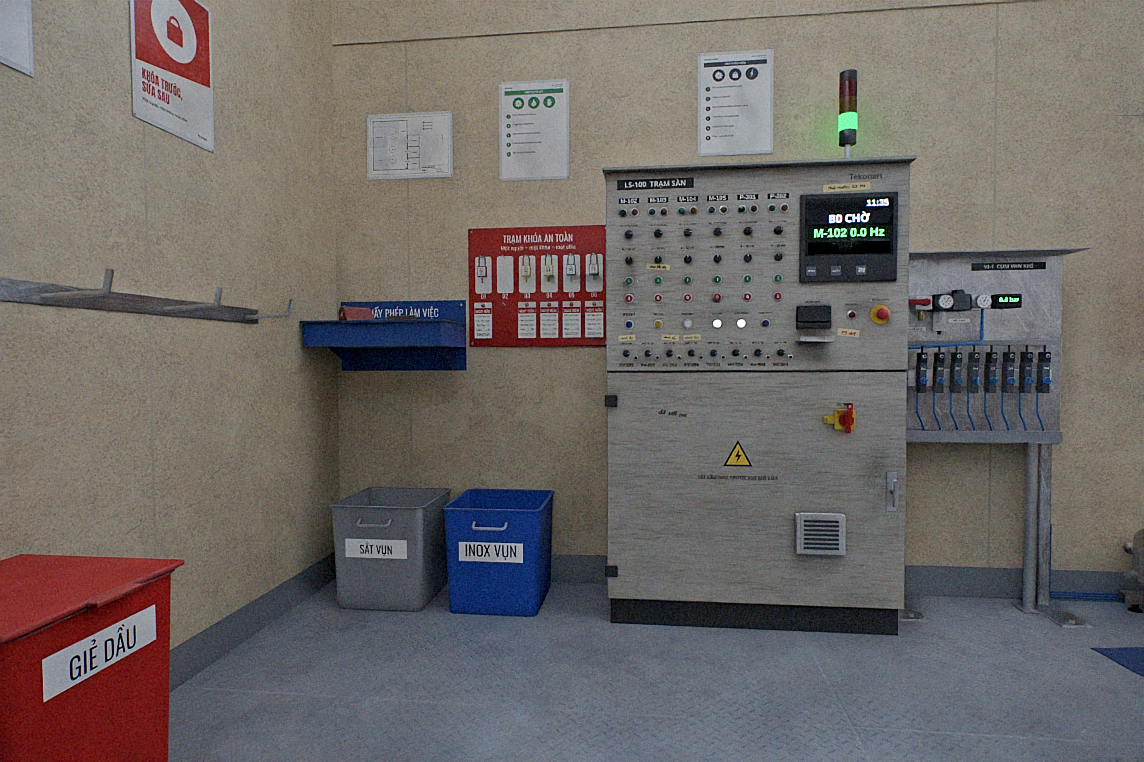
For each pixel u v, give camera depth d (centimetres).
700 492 225.2
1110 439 249.9
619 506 228.7
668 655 208.1
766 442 222.0
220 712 175.7
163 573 130.0
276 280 239.4
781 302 220.0
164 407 184.6
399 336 248.7
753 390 222.0
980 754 155.5
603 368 271.9
